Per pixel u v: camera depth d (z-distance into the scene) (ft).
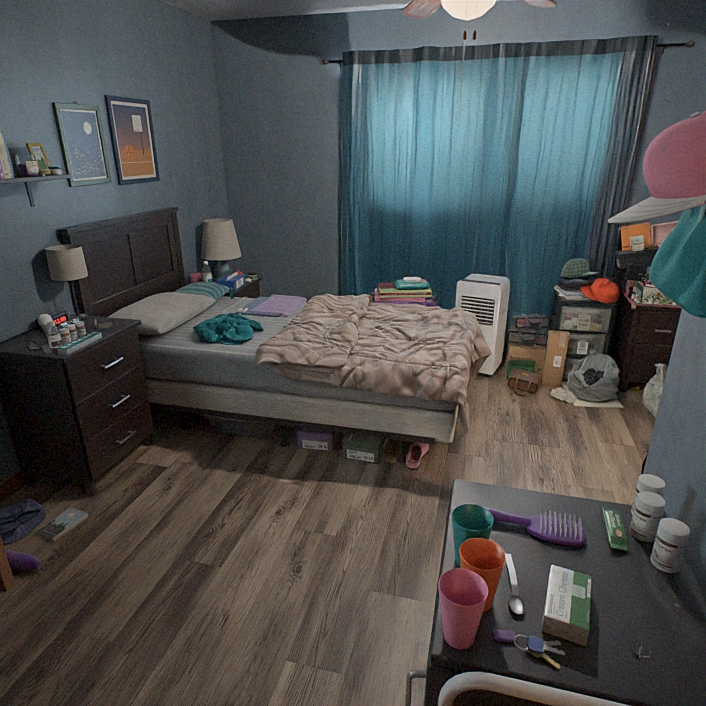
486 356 11.123
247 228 14.649
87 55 9.260
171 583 6.749
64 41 8.761
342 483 8.687
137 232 10.700
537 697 2.392
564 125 11.520
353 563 7.041
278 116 13.346
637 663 2.667
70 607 6.420
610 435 10.054
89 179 9.503
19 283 8.309
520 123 11.752
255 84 13.209
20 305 8.361
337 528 7.678
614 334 12.620
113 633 6.075
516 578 3.180
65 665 5.715
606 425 10.406
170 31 11.456
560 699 2.372
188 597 6.540
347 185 13.227
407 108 12.295
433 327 9.855
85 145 9.339
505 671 2.630
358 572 6.895
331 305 10.818
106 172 9.884
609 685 2.561
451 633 2.702
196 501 8.279
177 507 8.148
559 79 11.296
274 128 13.479
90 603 6.472
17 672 5.649
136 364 9.084
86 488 8.361
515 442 9.836
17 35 7.925
